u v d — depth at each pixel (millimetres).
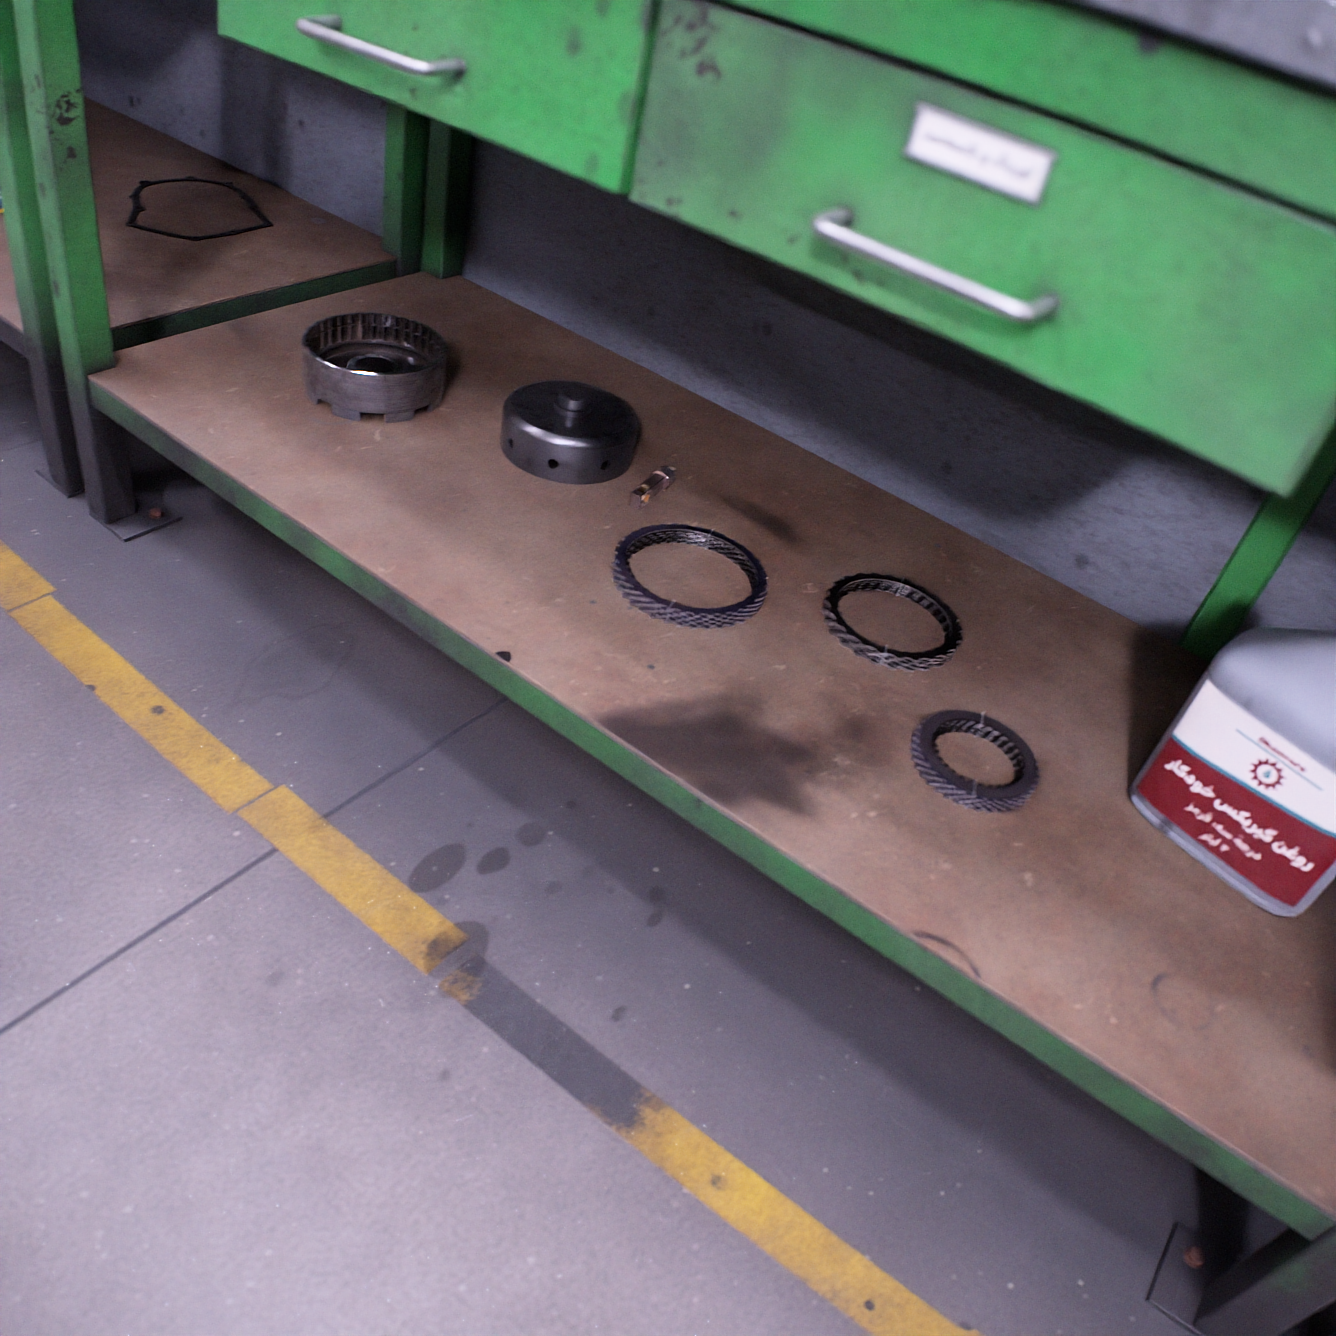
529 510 1180
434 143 1498
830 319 1331
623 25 625
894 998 1052
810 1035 1002
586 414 1251
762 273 1356
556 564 1114
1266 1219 938
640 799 1187
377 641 1296
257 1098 851
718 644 1066
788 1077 964
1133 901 910
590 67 651
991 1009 821
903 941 844
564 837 1125
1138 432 1173
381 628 1315
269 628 1275
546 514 1180
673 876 1114
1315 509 1098
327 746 1153
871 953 1089
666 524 1212
